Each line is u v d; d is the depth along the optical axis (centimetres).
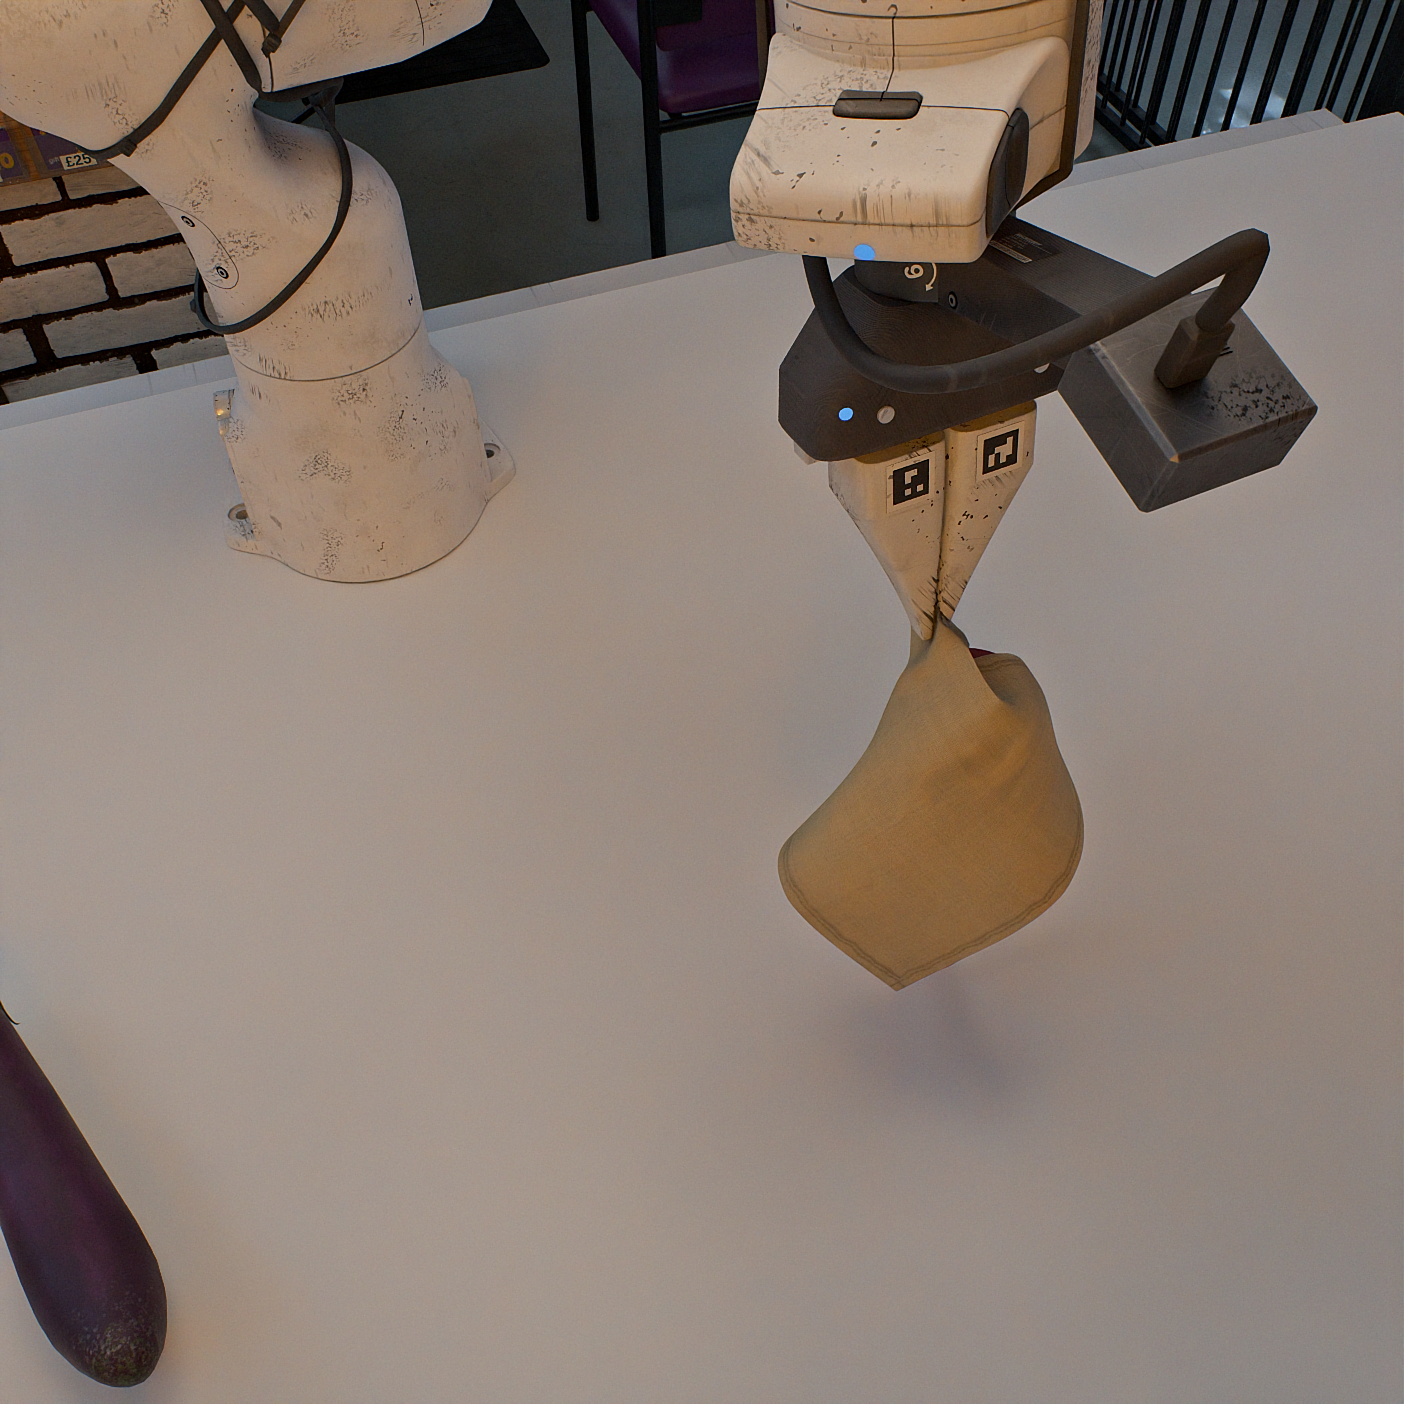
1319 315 100.2
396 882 71.0
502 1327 57.4
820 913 55.8
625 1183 61.1
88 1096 63.9
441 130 293.7
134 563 85.7
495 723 77.4
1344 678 78.8
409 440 80.0
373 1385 56.0
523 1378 56.1
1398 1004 66.0
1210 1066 64.2
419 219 272.4
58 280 190.4
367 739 76.8
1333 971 67.2
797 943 68.5
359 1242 59.6
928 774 50.4
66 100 59.6
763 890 70.4
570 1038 65.4
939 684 50.1
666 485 89.6
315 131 71.6
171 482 90.4
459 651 80.8
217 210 65.9
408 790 74.6
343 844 72.5
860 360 35.3
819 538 86.4
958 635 52.6
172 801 74.3
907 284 40.6
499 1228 59.9
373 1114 63.2
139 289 195.3
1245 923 68.9
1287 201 109.6
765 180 33.6
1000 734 49.3
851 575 84.3
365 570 83.8
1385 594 82.8
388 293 73.3
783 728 77.0
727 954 68.1
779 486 89.4
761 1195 60.7
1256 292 102.1
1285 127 117.3
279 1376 56.3
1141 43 264.1
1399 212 108.5
